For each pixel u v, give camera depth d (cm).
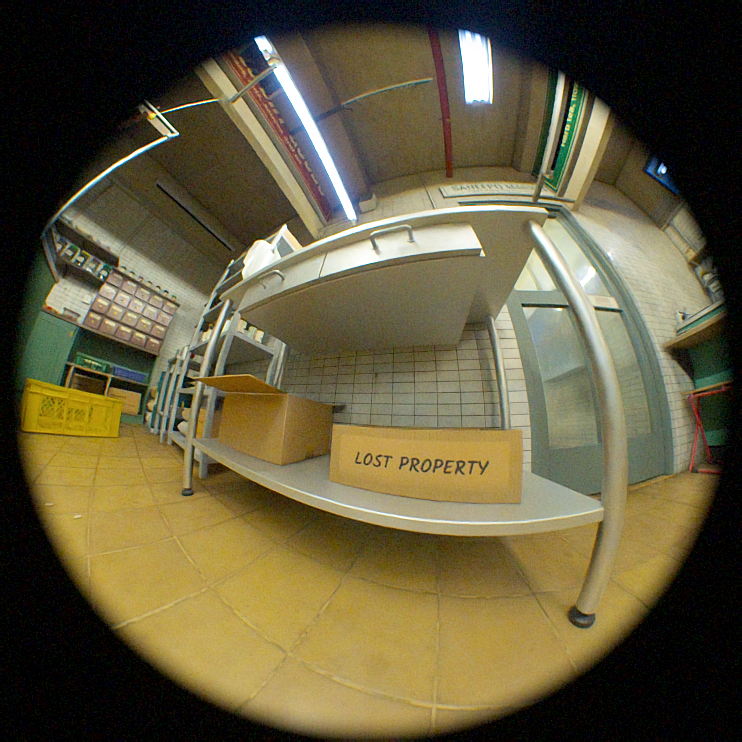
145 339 104.3
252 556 24.6
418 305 46.0
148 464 43.2
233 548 24.8
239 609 11.6
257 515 41.3
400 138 97.9
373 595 20.2
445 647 8.9
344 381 84.2
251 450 42.4
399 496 27.3
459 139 87.3
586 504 13.0
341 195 93.2
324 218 132.3
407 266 33.2
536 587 14.3
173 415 83.1
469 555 29.3
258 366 111.3
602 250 51.1
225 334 73.3
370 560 30.2
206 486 48.2
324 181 114.2
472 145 89.8
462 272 32.5
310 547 32.6
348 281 38.7
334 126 64.8
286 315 53.0
